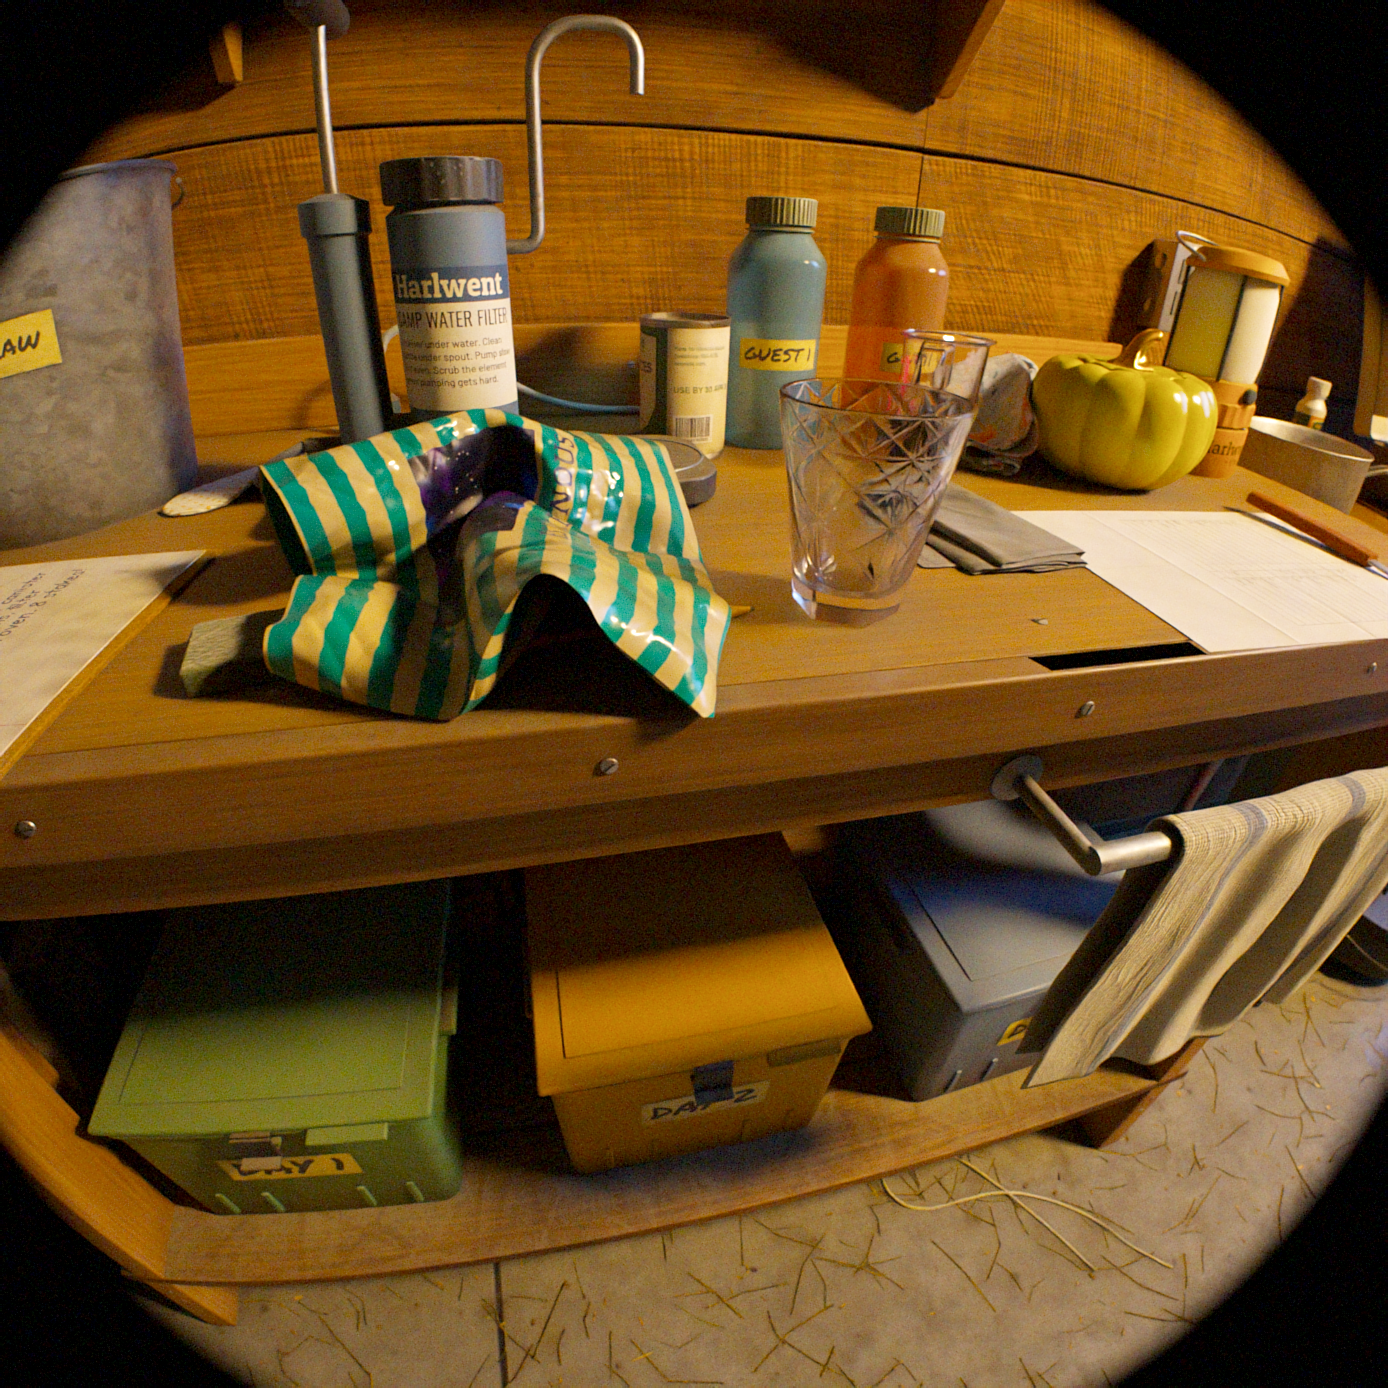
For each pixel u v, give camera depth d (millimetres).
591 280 706
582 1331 752
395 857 338
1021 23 627
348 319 416
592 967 691
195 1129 534
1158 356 880
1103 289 815
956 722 325
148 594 367
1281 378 934
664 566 365
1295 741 458
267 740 267
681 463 506
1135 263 802
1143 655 340
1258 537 505
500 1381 700
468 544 305
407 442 353
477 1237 676
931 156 699
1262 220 792
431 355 426
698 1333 754
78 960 851
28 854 257
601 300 719
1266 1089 979
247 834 276
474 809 293
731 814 370
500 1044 863
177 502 496
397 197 379
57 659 308
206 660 290
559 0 558
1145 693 345
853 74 639
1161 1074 809
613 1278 804
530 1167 740
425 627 319
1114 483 577
